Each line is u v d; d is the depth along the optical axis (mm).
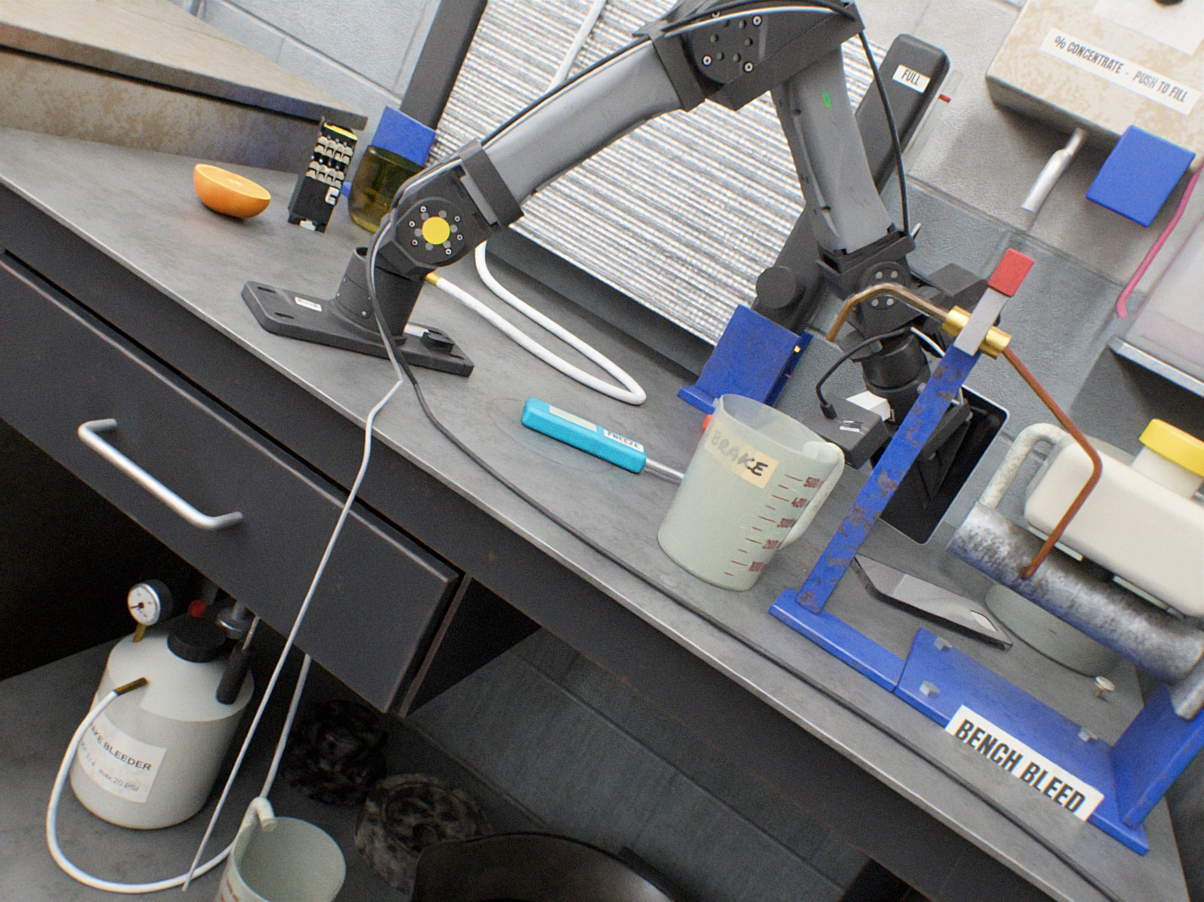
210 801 1250
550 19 1207
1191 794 811
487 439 782
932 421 695
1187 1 950
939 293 904
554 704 1476
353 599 757
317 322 805
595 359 1122
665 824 1433
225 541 798
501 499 697
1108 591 694
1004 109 1140
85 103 1014
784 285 1075
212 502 797
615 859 1285
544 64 1218
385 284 811
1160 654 680
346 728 1340
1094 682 928
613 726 1443
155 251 816
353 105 1465
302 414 767
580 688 1455
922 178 1183
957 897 625
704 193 1164
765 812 1372
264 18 1502
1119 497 659
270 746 1376
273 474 770
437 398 811
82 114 1017
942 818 591
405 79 1426
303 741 1331
